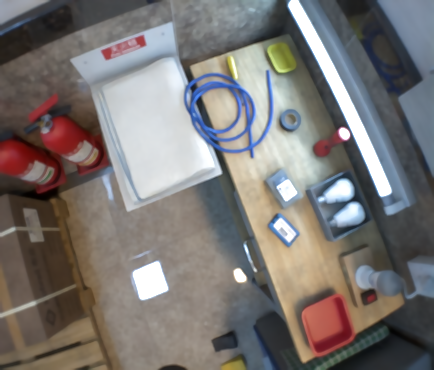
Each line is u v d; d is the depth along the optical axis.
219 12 0.669
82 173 0.977
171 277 1.414
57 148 0.745
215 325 1.379
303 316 0.630
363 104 0.595
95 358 1.213
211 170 0.705
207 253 1.443
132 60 0.709
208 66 0.780
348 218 0.666
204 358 1.347
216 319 1.385
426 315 0.615
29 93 0.650
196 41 0.746
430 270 0.521
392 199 0.568
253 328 1.307
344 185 0.672
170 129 0.709
